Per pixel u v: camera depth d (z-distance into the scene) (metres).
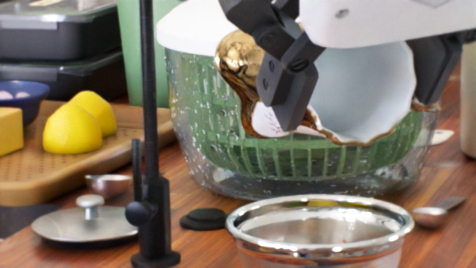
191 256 1.048
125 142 1.327
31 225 1.140
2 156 1.347
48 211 1.208
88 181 1.201
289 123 0.594
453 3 0.542
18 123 1.368
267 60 0.586
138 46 1.519
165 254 1.027
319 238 0.983
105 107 1.424
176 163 1.338
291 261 0.876
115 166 1.306
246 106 0.657
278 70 0.577
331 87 0.669
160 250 1.025
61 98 1.574
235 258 1.040
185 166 1.325
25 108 1.420
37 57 1.577
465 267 1.006
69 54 1.564
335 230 0.981
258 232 0.965
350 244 0.867
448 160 1.323
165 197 1.019
